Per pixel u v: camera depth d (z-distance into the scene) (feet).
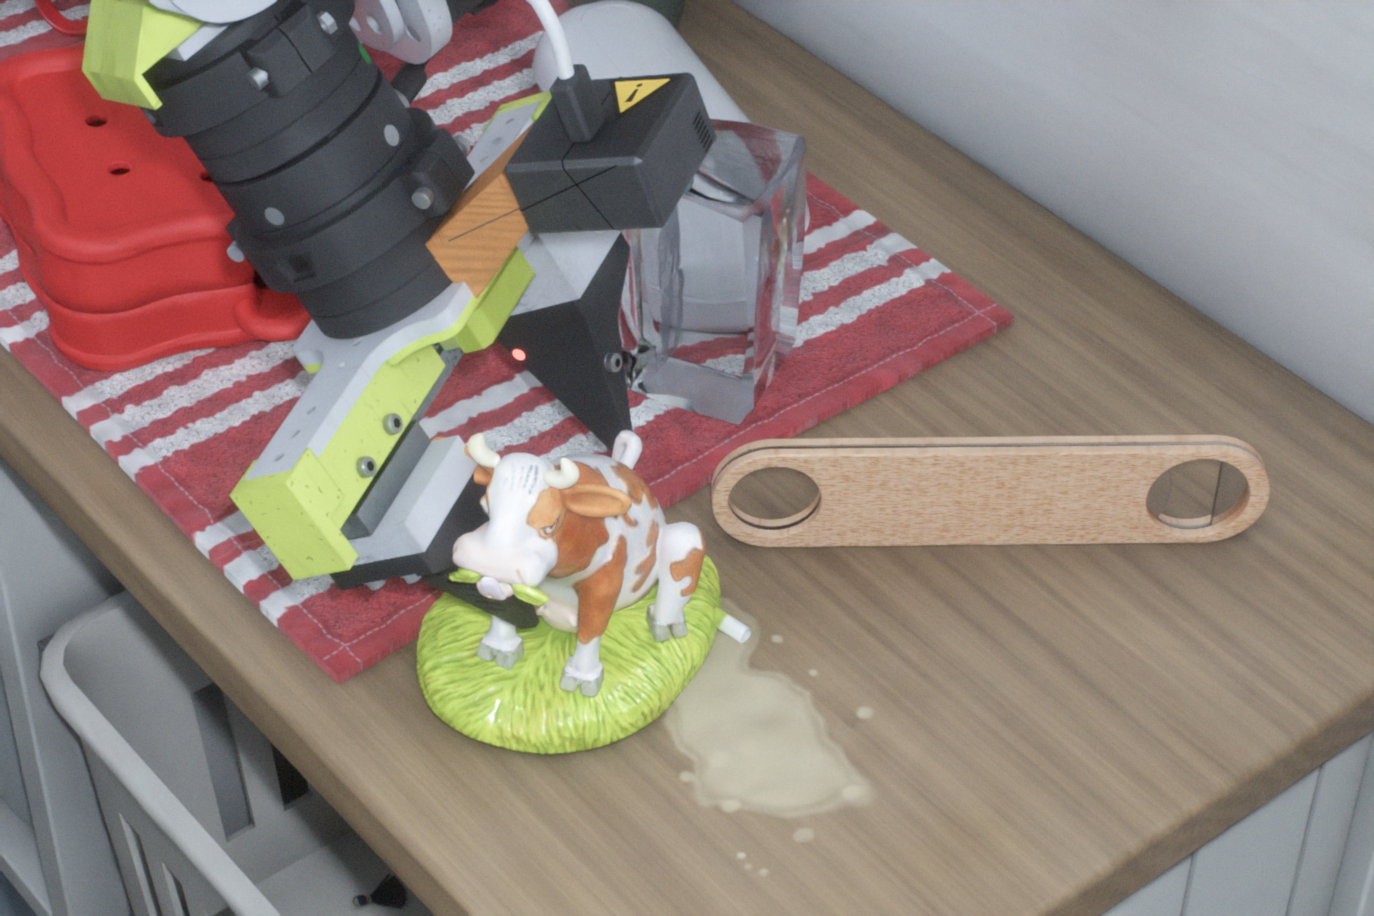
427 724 2.851
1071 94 3.426
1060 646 2.947
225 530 3.045
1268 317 3.310
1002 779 2.805
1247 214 3.266
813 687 2.898
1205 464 3.168
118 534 3.060
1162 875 3.005
